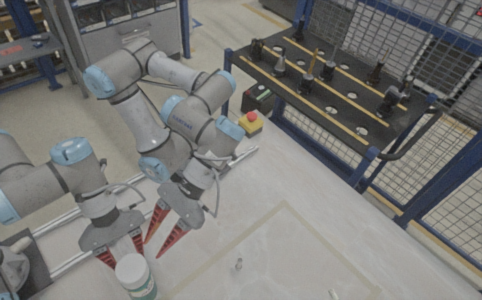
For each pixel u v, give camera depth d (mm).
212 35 2989
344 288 784
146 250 805
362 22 2616
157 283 754
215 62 2691
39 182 459
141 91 752
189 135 572
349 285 790
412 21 1248
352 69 1328
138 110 682
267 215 903
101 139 2005
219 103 628
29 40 1920
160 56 677
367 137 1056
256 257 818
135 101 673
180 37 2494
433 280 817
